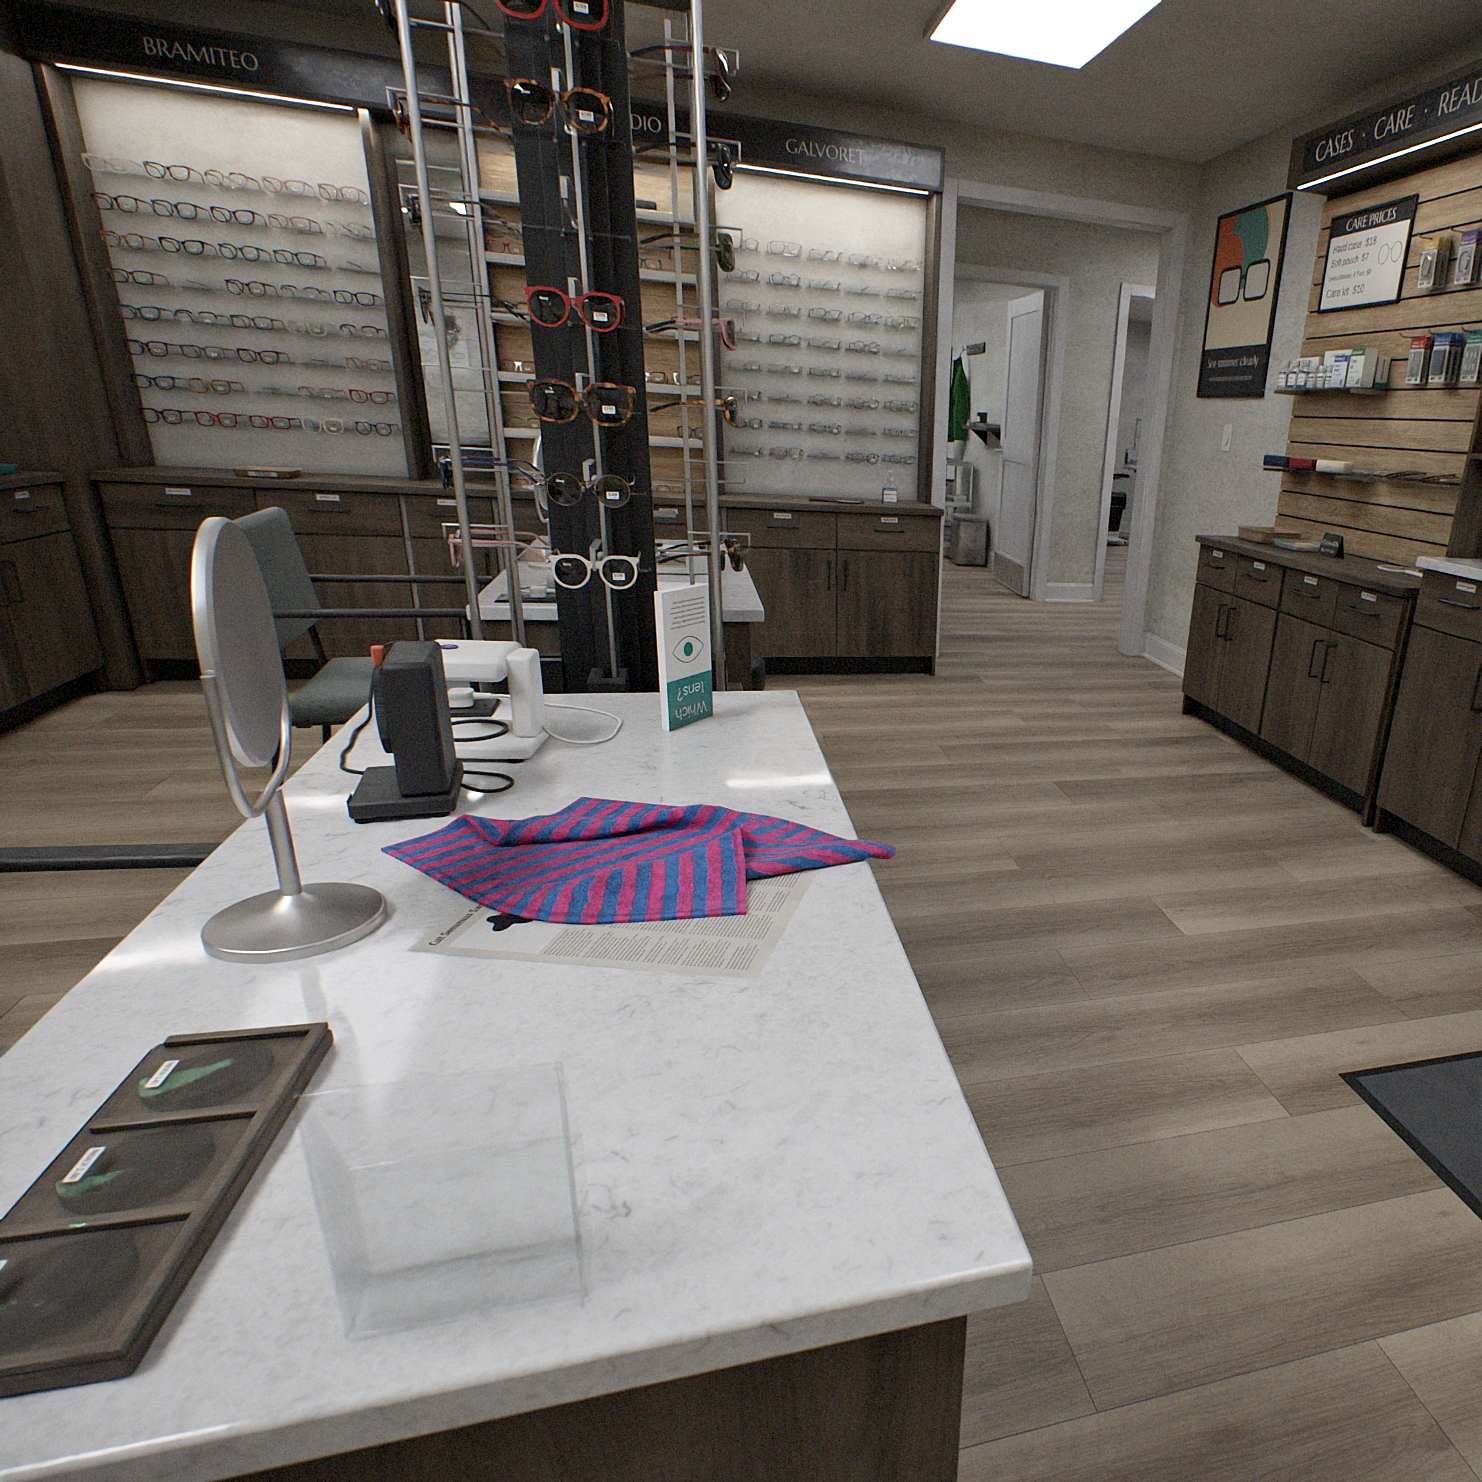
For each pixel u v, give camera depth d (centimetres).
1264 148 431.4
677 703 135.4
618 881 86.9
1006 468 760.2
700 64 140.5
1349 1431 126.6
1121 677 510.0
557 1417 49.5
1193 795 348.8
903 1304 51.5
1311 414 404.4
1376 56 337.0
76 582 354.3
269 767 313.2
